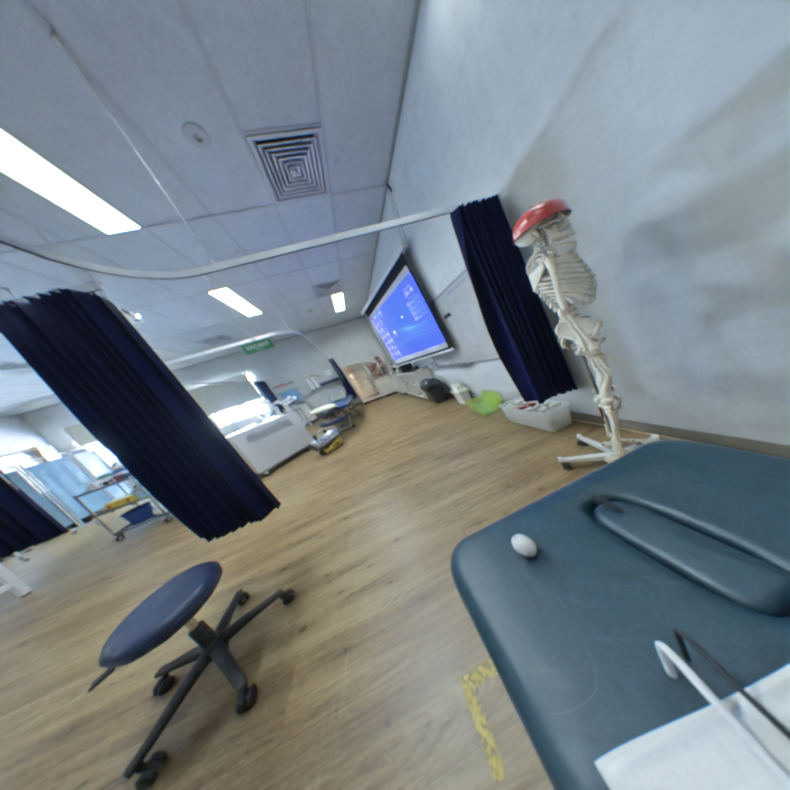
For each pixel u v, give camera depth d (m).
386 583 0.935
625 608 0.258
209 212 1.862
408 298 2.866
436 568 0.927
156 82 1.103
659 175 0.786
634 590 0.271
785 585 0.239
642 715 0.191
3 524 2.076
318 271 3.371
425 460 1.899
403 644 0.715
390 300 3.279
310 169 1.785
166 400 1.026
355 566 1.070
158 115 1.216
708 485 0.367
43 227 1.567
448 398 3.872
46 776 0.685
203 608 1.123
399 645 0.715
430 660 0.657
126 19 0.917
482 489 1.309
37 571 2.311
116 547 2.248
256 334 5.233
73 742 0.748
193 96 1.190
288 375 6.516
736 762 0.136
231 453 1.151
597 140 0.866
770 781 0.127
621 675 0.214
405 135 1.666
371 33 1.178
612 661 0.224
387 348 4.464
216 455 1.105
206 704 0.730
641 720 0.189
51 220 1.541
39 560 2.621
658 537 0.319
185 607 0.724
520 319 1.379
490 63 1.017
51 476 3.233
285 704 0.666
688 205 0.768
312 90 1.324
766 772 0.130
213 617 1.051
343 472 2.222
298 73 1.235
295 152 1.619
